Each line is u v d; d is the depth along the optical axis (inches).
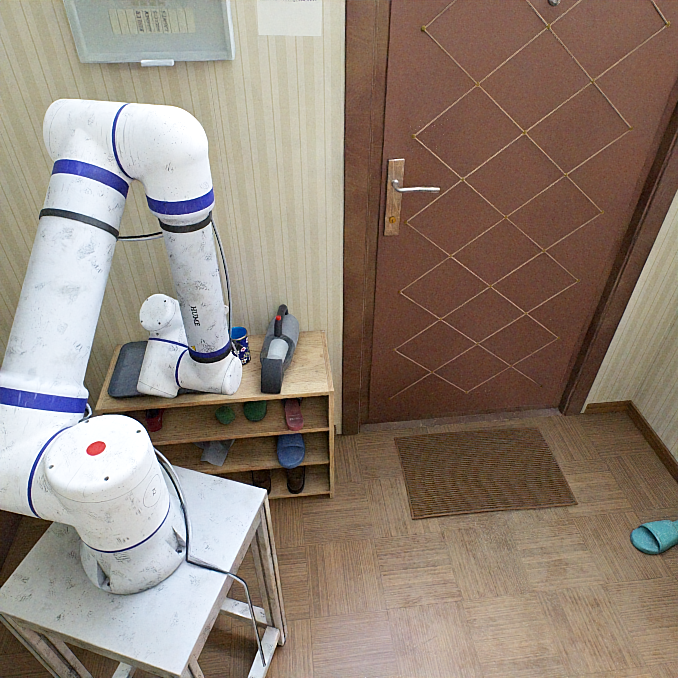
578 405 87.31
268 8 47.27
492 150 59.18
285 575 67.66
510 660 60.09
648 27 52.91
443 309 73.05
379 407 84.55
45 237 35.65
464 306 73.11
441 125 56.80
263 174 56.94
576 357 82.70
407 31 50.73
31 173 54.11
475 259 68.30
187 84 50.49
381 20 50.12
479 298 72.50
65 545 39.53
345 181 57.94
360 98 52.57
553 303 74.67
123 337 68.63
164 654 33.79
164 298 51.31
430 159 59.09
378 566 68.61
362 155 56.28
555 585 66.75
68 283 35.51
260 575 50.34
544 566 68.67
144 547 35.49
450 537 71.80
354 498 76.49
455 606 64.71
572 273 71.65
